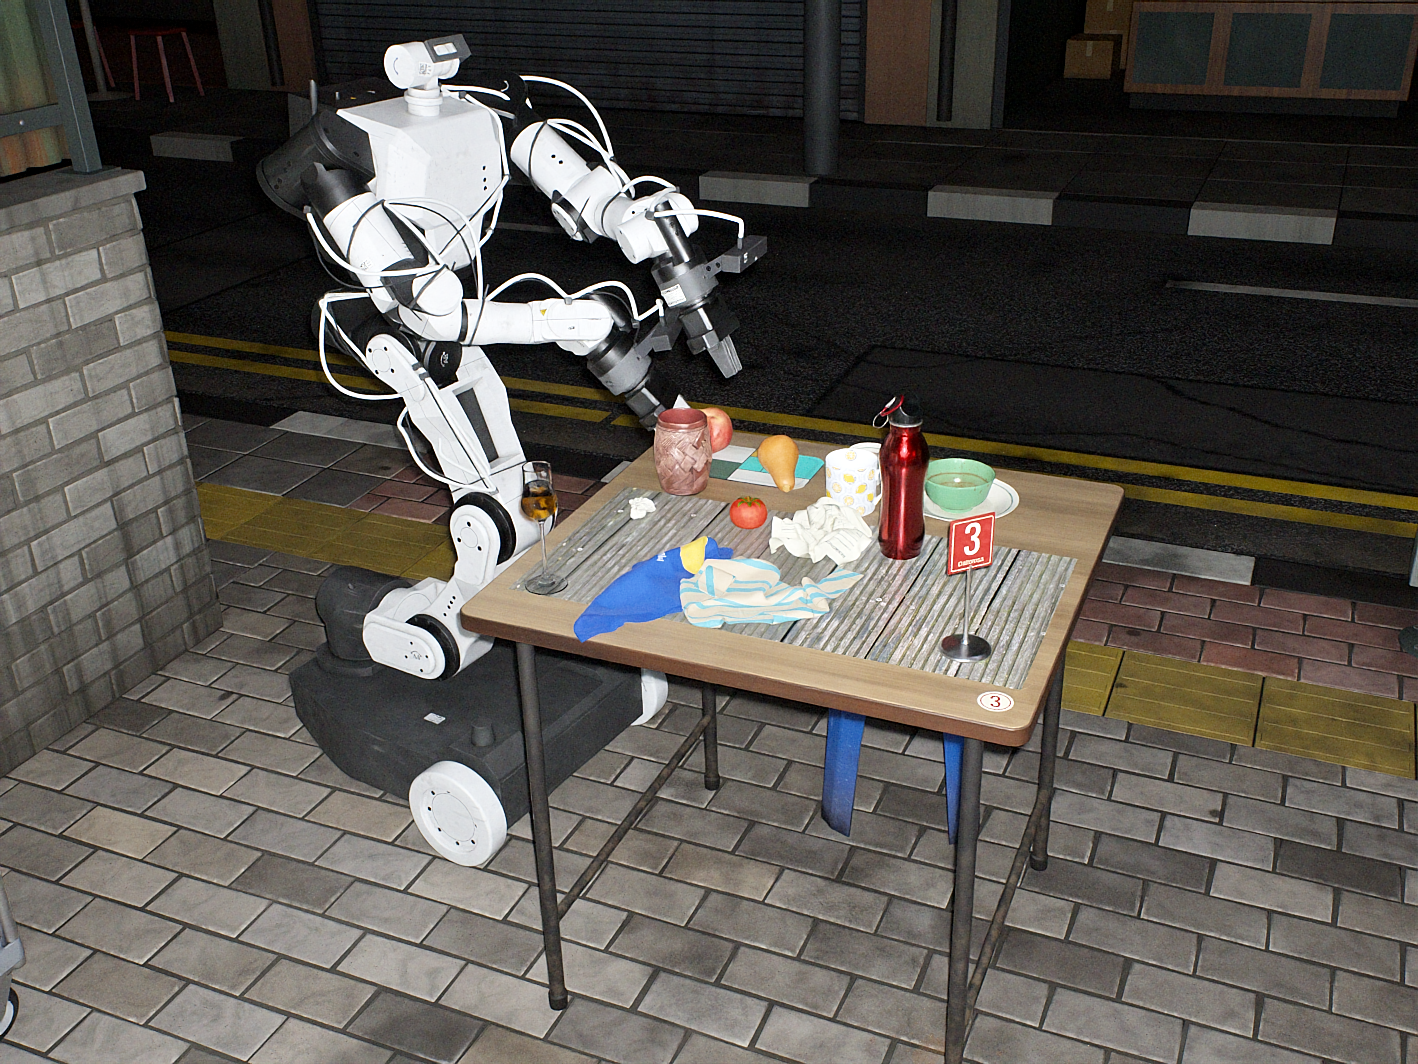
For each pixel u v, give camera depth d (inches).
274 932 98.29
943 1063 86.40
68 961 96.32
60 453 115.59
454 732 107.69
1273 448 168.46
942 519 86.26
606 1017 90.38
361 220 85.95
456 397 101.19
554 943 88.57
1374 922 96.63
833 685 69.98
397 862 104.53
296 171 86.24
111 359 118.84
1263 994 91.06
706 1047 87.99
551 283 90.83
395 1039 89.26
